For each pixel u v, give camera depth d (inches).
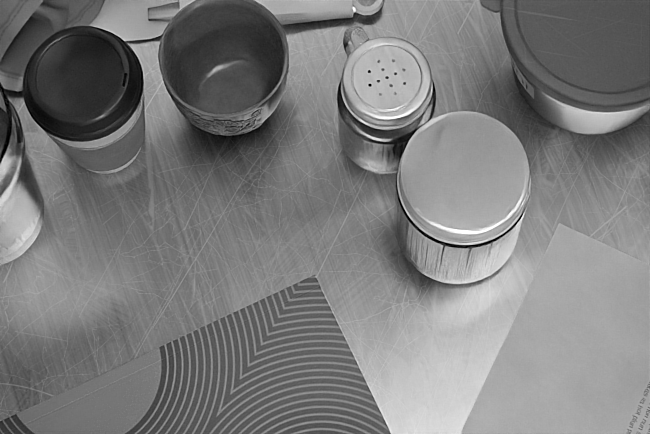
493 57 41.64
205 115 38.47
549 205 40.57
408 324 39.81
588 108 38.09
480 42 41.76
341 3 41.53
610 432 39.00
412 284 40.08
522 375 39.40
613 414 39.12
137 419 38.66
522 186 36.58
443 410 39.23
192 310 39.98
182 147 41.12
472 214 36.42
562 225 40.38
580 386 39.31
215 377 38.91
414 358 39.58
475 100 41.34
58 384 39.54
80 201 40.78
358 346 39.68
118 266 40.31
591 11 38.54
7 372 39.64
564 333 39.67
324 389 38.79
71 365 39.66
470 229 36.33
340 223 40.52
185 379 38.90
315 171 40.90
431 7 42.04
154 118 41.34
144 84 41.59
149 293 40.11
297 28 41.94
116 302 40.07
